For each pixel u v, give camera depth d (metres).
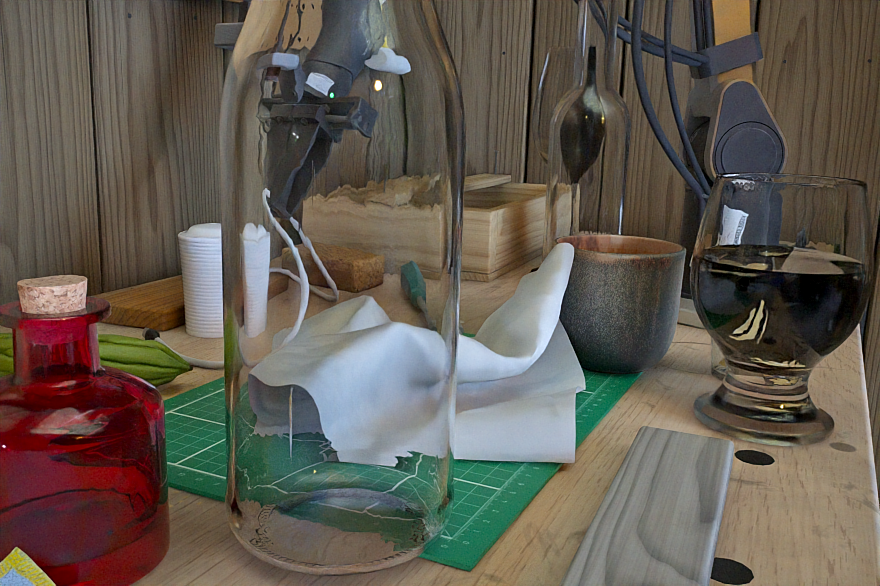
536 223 0.970
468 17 1.218
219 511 0.353
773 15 1.055
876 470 1.099
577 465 0.410
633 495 0.346
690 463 0.379
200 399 0.476
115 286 0.761
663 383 0.539
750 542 0.342
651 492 0.349
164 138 0.795
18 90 0.649
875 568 0.326
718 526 0.329
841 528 0.356
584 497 0.376
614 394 0.507
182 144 0.818
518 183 1.147
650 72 1.127
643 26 1.121
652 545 0.306
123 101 0.745
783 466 0.417
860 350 0.635
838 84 1.039
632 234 1.175
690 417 0.480
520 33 1.191
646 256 0.513
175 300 0.650
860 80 1.029
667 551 0.302
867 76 1.025
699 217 0.704
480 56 1.221
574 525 0.351
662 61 1.119
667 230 1.154
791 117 1.067
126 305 0.630
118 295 0.660
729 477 0.390
